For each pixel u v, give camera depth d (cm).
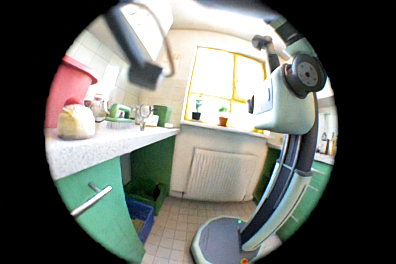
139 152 95.4
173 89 93.6
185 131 95.2
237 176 83.5
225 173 84.3
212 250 23.0
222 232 36.8
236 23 62.5
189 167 96.4
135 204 54.1
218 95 100.6
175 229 52.0
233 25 67.7
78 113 7.3
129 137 18.0
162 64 93.4
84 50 17.5
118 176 16.6
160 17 38.5
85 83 11.8
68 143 5.1
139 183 97.2
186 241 40.4
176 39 91.7
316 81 5.5
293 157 22.5
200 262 14.8
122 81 64.4
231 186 84.2
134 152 95.8
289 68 13.8
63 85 5.4
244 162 82.7
